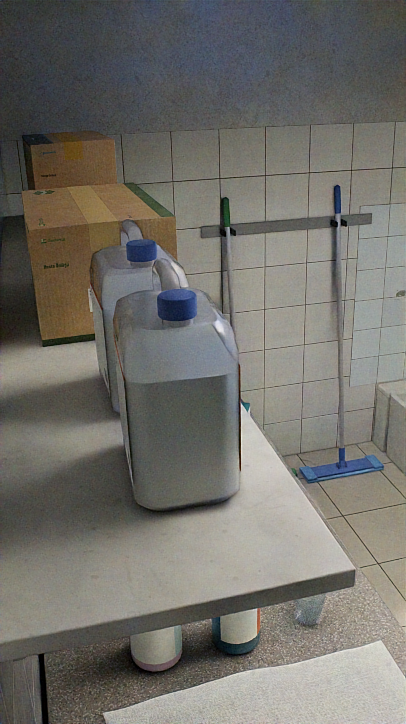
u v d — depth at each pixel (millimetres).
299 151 2841
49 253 1075
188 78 2617
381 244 3105
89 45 2480
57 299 1107
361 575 1304
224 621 1105
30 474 773
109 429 866
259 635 1152
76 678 1096
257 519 685
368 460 3326
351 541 2796
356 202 2997
